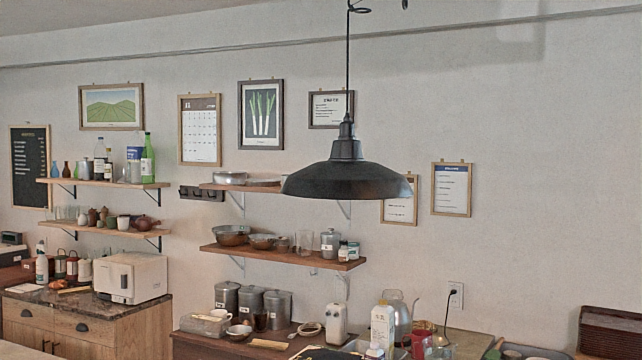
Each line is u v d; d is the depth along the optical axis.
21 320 3.224
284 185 1.197
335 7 2.443
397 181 1.145
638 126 2.010
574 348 2.163
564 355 2.119
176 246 3.175
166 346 3.187
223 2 2.622
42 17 3.023
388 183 1.122
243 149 2.869
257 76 2.819
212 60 2.957
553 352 2.145
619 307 2.078
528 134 2.193
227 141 2.942
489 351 2.106
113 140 3.375
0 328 3.331
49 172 3.662
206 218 3.050
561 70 2.120
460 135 2.325
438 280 2.414
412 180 2.434
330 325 2.481
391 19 2.318
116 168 3.379
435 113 2.372
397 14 2.304
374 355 1.881
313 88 2.661
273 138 2.785
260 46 2.713
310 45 2.654
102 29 3.185
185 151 3.084
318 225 2.697
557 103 2.134
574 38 2.092
